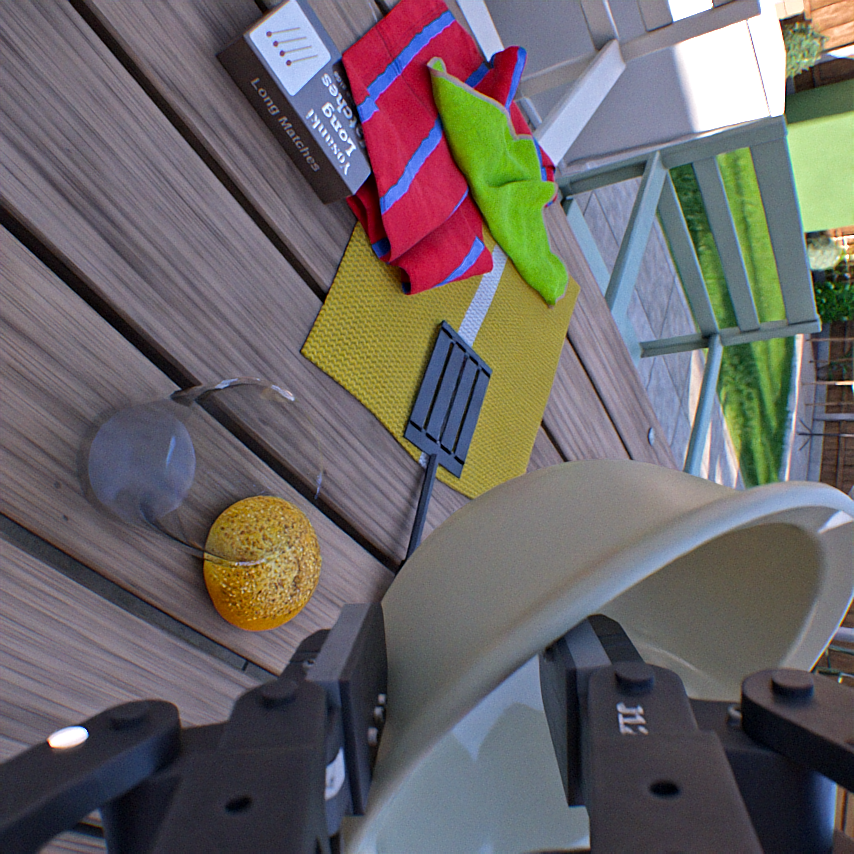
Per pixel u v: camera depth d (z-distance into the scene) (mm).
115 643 300
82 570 976
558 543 116
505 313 571
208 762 57
